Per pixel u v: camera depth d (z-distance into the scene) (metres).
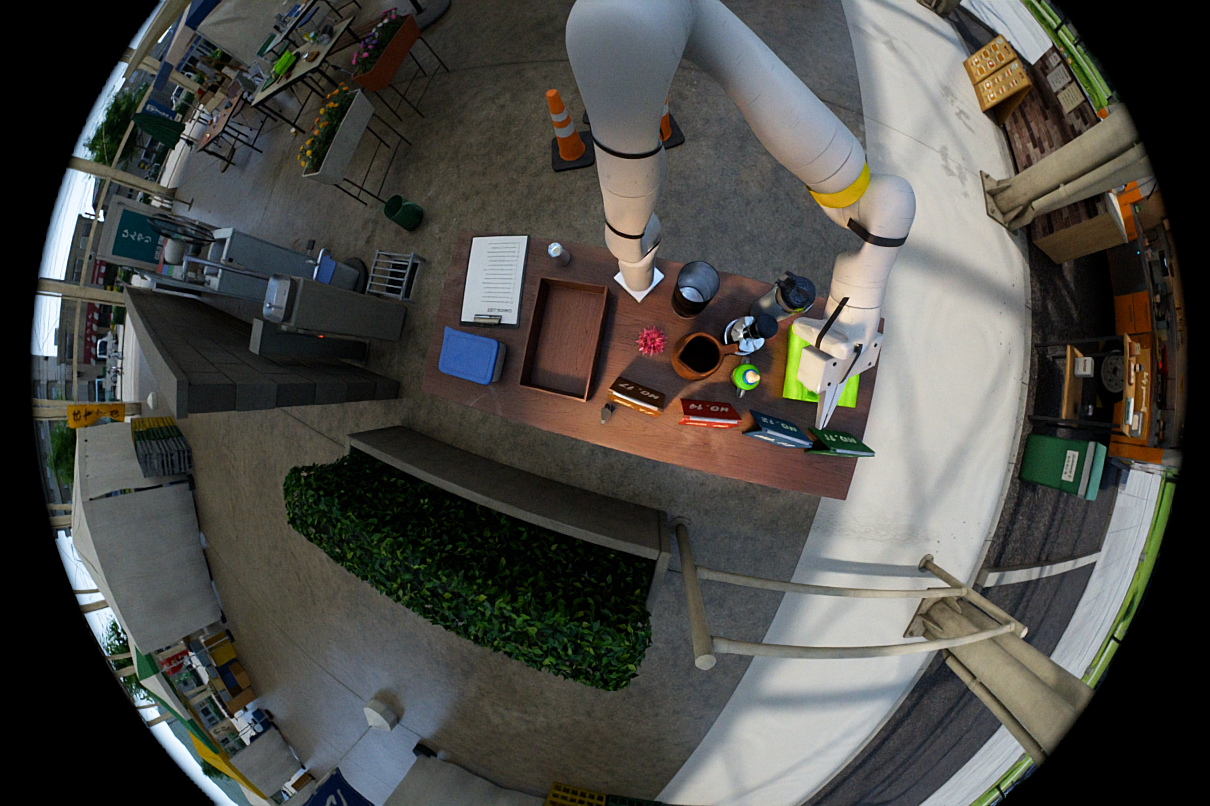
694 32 0.176
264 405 0.915
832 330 0.335
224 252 1.032
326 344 1.497
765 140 0.230
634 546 1.152
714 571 1.142
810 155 0.216
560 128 1.394
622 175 0.318
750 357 0.842
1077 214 0.645
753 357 0.841
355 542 0.934
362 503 1.021
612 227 0.480
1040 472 1.011
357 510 0.927
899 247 0.259
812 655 0.695
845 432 0.796
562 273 0.917
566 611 0.806
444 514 1.142
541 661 0.780
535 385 0.906
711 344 0.762
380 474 1.289
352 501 0.966
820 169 0.226
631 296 0.889
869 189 0.239
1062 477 0.809
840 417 0.803
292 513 0.933
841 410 0.803
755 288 0.843
